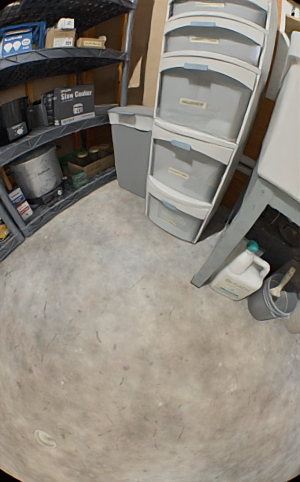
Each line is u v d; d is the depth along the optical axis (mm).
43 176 702
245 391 363
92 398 335
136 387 391
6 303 486
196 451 180
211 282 647
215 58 187
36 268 629
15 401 209
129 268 696
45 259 667
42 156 625
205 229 892
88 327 514
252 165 694
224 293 627
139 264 714
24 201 669
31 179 659
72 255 702
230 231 383
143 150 731
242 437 194
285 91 108
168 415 318
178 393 382
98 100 1073
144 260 730
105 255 724
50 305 538
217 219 959
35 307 516
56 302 552
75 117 584
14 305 493
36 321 480
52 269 641
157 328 545
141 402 352
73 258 693
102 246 753
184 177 546
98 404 323
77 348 454
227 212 1019
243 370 429
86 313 548
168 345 506
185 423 291
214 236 866
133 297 616
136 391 380
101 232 806
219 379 414
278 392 320
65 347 446
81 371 399
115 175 1125
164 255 757
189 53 201
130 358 462
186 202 594
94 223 840
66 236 767
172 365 456
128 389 382
